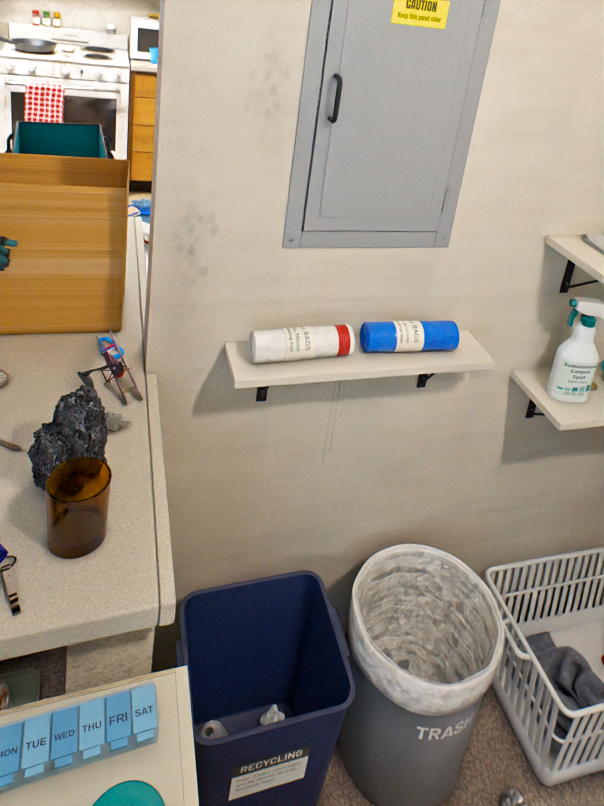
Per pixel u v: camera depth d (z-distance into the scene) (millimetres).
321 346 1304
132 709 824
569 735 1511
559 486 1840
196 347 1326
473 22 1254
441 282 1463
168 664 1608
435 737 1405
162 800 764
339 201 1298
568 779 1602
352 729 1510
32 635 821
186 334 1309
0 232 1290
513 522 1832
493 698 1752
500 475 1749
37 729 793
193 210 1221
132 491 1034
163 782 785
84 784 774
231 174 1219
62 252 1336
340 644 1422
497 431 1687
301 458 1515
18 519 962
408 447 1609
